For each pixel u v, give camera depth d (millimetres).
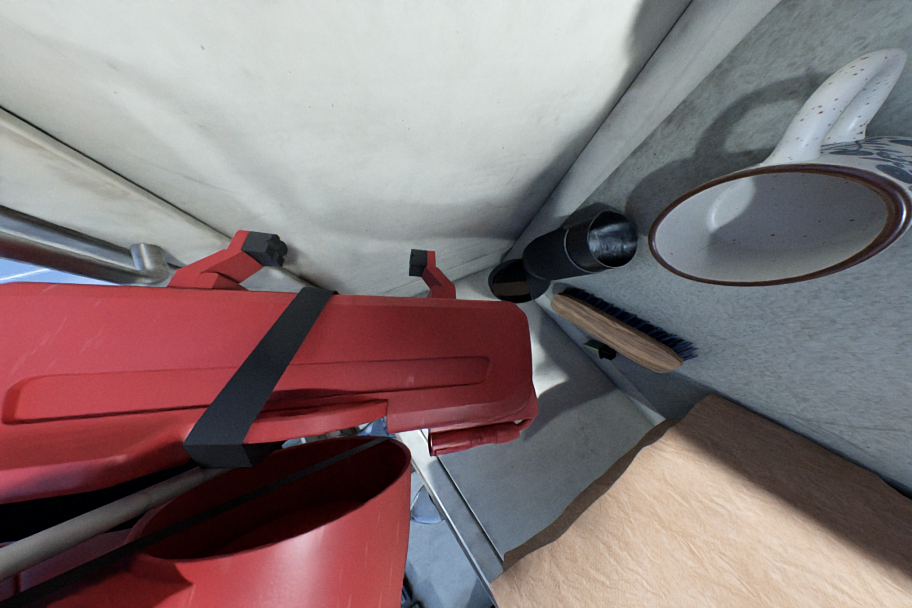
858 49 105
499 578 177
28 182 76
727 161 157
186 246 123
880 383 159
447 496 327
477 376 97
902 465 174
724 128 149
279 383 75
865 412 174
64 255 77
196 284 85
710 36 135
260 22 75
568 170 255
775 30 118
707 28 134
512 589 171
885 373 154
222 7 69
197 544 72
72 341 64
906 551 156
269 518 89
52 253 75
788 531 172
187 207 118
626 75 164
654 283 249
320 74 93
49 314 65
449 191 199
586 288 339
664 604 153
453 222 252
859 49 105
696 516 187
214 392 69
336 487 102
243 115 94
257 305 82
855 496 178
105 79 72
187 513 70
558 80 144
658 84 162
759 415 239
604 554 174
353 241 206
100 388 63
